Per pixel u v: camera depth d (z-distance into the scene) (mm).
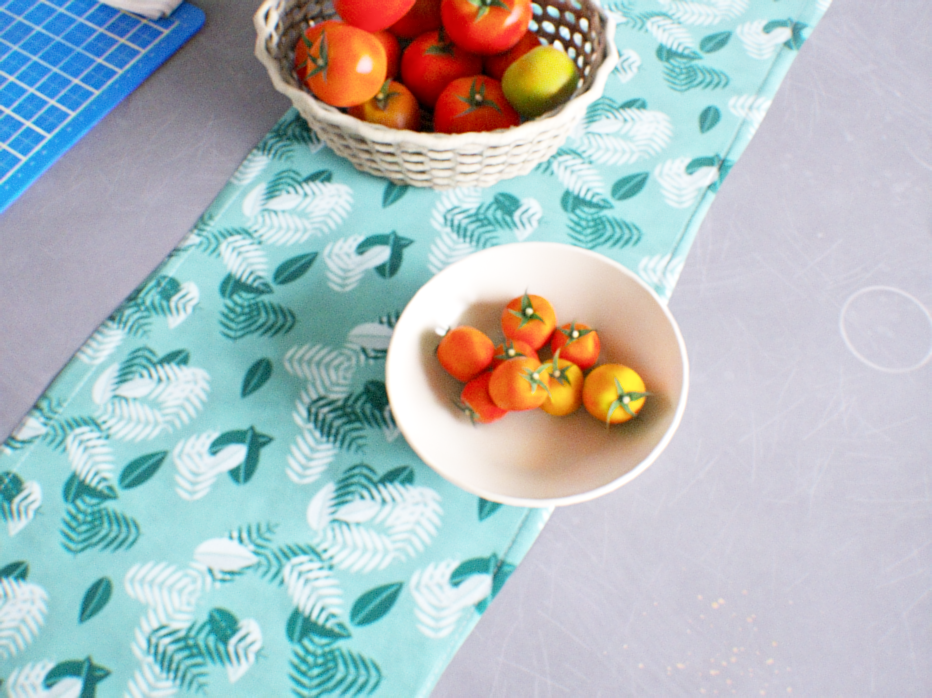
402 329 597
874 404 613
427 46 714
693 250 678
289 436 609
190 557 567
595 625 544
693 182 709
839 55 778
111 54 789
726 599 550
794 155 722
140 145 739
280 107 756
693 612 547
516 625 545
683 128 736
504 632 543
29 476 595
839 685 521
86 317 658
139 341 646
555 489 556
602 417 574
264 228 694
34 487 591
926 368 625
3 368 637
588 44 785
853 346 636
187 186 716
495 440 591
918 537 565
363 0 668
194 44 796
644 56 777
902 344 635
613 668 531
